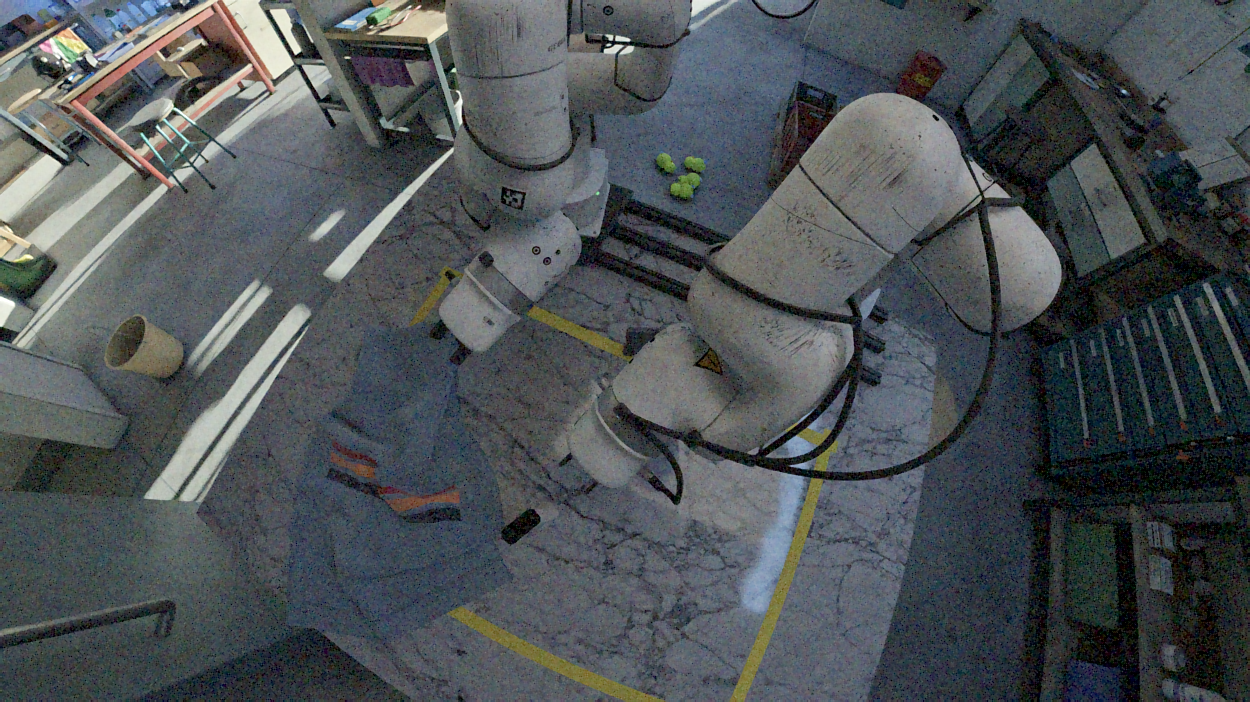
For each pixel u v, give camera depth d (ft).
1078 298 4.959
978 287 0.625
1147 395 3.009
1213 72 3.318
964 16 6.526
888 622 1.415
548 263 1.197
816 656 1.368
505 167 0.878
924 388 1.908
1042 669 3.297
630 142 6.738
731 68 8.148
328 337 1.906
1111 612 2.686
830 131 0.571
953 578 3.896
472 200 1.159
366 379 1.648
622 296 2.062
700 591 1.501
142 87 8.009
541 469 1.698
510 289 1.178
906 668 3.463
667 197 6.199
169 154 6.895
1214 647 2.078
